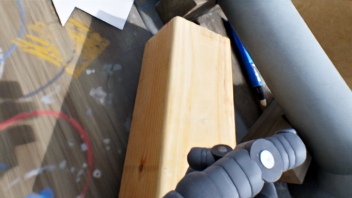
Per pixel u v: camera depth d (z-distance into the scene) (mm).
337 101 272
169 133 198
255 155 100
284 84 292
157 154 193
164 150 190
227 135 229
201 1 317
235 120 362
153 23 360
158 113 218
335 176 278
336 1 934
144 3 368
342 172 272
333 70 287
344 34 892
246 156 99
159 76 246
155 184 180
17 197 197
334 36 919
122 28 323
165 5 354
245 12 305
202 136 214
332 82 278
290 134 114
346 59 905
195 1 310
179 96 220
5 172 199
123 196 220
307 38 290
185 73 236
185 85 230
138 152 225
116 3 335
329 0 962
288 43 286
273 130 326
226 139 226
